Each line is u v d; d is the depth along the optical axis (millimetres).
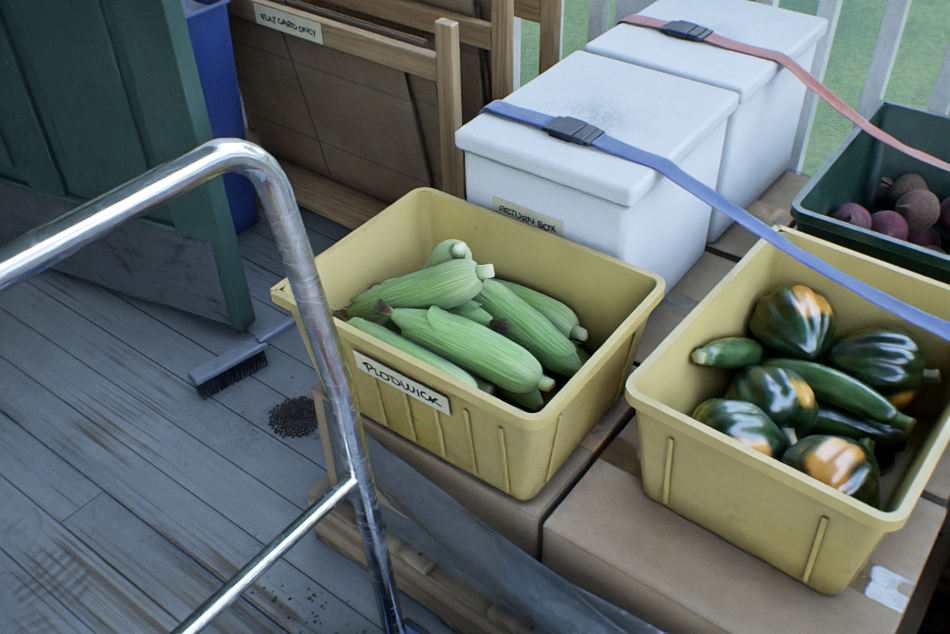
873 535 907
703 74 1389
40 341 1917
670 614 1044
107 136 1718
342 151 2143
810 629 992
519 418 982
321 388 1293
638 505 1125
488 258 1325
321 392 1288
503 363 1117
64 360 1869
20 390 1803
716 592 1029
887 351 1133
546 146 1226
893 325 1205
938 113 1498
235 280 1826
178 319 1966
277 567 1475
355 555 1456
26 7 1600
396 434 1223
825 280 1238
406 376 1096
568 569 1127
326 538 1493
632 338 1163
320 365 825
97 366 1854
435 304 1157
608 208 1185
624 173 1169
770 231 1154
